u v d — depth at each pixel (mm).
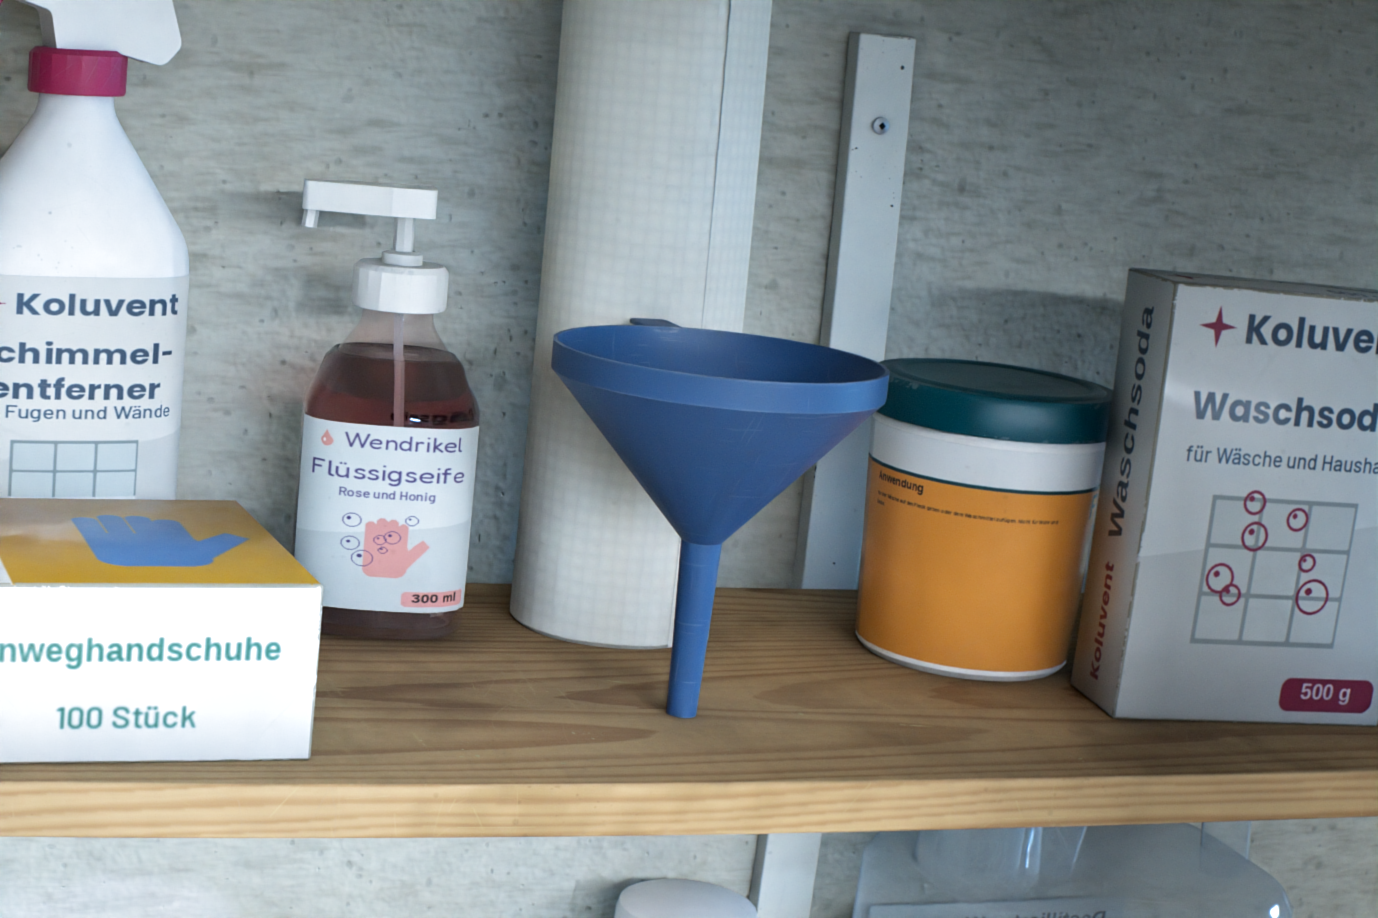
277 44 948
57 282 847
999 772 778
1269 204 1031
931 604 888
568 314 893
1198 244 1030
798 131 989
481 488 1005
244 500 991
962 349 1024
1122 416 852
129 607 729
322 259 971
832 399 749
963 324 1021
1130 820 783
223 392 978
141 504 838
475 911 1052
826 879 1076
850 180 984
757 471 771
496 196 976
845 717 833
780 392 742
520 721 809
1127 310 851
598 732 802
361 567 892
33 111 940
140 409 869
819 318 1010
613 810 751
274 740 751
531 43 963
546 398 909
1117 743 817
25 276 844
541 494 915
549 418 908
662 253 872
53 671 728
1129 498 841
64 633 727
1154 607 837
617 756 777
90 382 859
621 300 879
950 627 886
